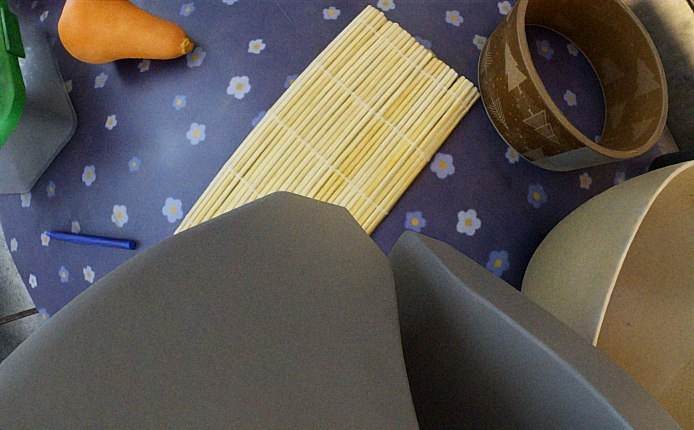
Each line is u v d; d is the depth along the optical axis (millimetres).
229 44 204
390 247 200
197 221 186
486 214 203
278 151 192
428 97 197
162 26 172
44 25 200
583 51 210
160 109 200
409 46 199
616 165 209
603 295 83
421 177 203
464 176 204
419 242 58
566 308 101
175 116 200
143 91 200
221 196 188
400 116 197
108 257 192
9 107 123
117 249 193
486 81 194
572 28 199
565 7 181
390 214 201
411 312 51
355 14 208
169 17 204
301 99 194
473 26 211
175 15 204
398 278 60
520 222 204
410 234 63
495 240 202
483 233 202
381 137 196
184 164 198
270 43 205
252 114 202
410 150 192
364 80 197
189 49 192
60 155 195
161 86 201
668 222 144
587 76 212
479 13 212
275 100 203
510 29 154
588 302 89
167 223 196
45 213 192
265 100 202
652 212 150
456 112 196
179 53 190
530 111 159
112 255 193
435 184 203
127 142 198
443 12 211
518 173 205
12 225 189
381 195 192
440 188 203
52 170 194
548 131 158
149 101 200
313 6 208
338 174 194
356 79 197
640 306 167
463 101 196
